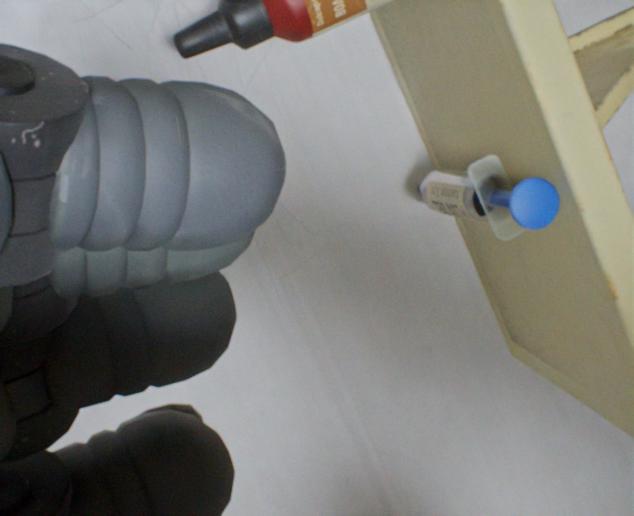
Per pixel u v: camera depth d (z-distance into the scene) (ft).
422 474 1.823
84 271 0.340
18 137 0.251
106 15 1.590
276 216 1.695
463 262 1.775
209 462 0.418
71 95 0.266
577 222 1.291
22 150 0.254
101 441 0.422
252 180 0.284
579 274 1.363
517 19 1.209
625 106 1.791
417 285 1.765
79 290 0.345
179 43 1.379
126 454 0.414
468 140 1.517
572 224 1.309
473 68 1.373
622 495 1.913
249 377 1.729
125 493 0.406
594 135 1.252
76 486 0.406
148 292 0.391
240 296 1.704
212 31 1.381
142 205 0.275
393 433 1.799
